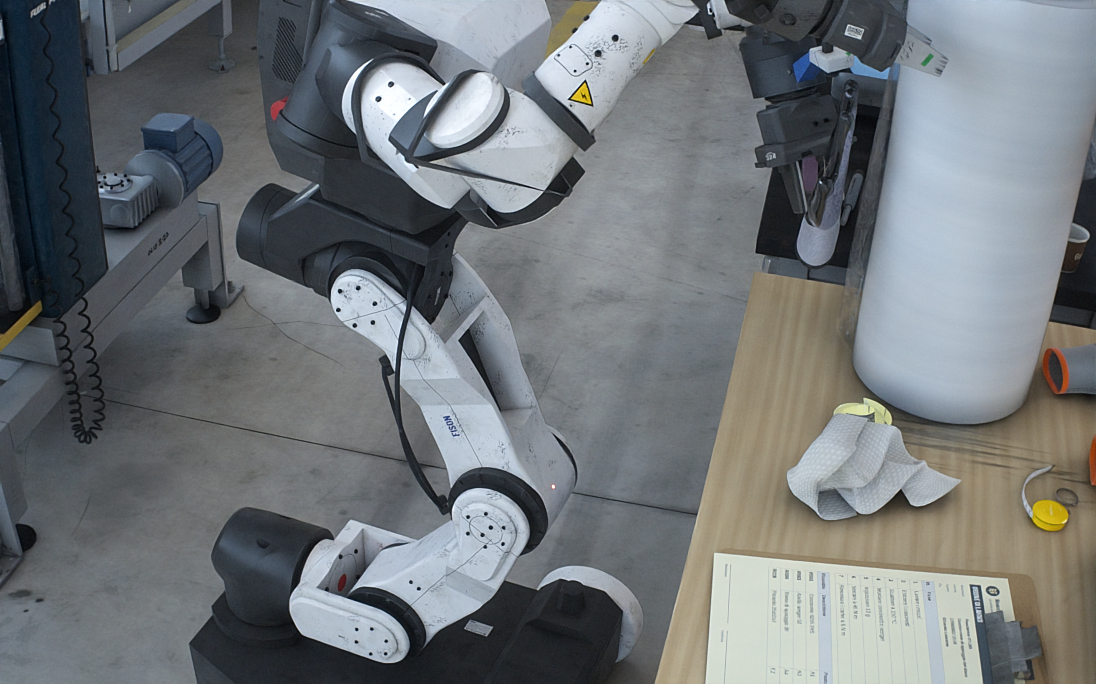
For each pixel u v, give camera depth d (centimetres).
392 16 136.6
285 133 131.6
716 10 143.8
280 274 174.3
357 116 120.8
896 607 119.0
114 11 390.7
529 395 180.1
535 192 112.7
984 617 117.6
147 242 282.9
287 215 166.3
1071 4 118.2
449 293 179.7
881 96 231.6
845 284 194.5
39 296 248.2
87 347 258.3
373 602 197.5
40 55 226.6
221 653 208.1
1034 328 138.9
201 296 326.1
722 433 142.1
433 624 197.5
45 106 232.1
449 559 183.3
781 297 167.1
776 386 150.1
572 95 108.7
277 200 172.1
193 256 317.3
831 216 142.9
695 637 115.9
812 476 128.6
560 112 108.2
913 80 130.1
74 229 251.6
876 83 232.5
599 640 212.8
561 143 109.8
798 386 150.2
